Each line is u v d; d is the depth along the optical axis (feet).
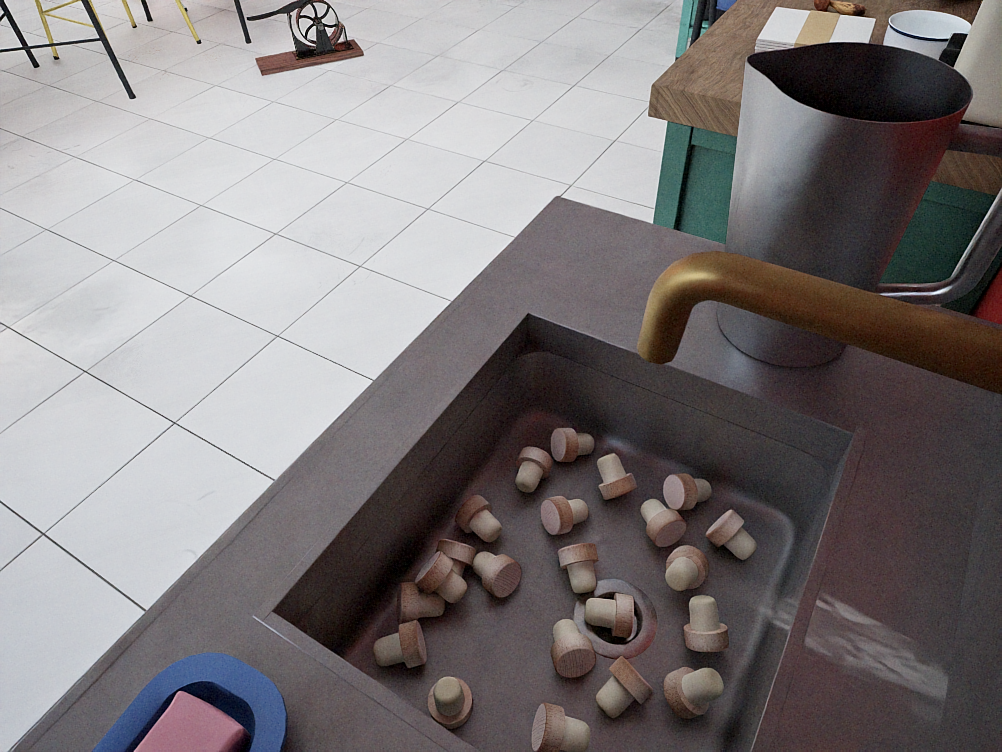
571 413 2.056
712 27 3.045
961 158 2.271
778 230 1.451
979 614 1.148
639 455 1.985
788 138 1.326
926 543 1.348
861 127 1.224
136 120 8.914
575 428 2.064
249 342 5.882
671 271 0.885
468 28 10.711
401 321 5.996
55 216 7.381
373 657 1.618
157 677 1.171
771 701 1.154
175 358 5.777
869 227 1.371
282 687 1.203
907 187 1.314
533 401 2.076
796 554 1.719
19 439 5.221
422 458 1.624
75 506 4.786
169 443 5.142
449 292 6.247
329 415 5.276
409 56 10.038
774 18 2.784
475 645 1.629
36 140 8.625
